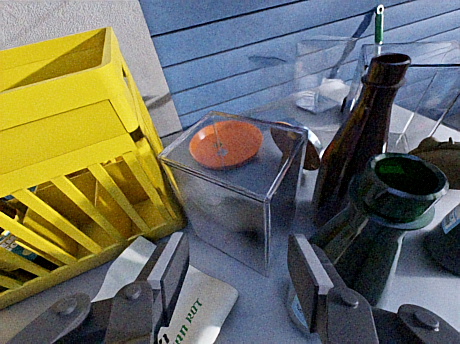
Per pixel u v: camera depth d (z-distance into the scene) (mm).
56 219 237
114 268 265
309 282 78
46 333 56
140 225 298
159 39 592
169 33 597
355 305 63
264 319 244
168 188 282
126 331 57
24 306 293
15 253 268
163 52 612
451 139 291
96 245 289
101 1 428
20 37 417
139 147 224
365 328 57
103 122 194
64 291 300
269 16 661
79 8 423
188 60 665
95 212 253
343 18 771
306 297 82
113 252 311
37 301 295
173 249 94
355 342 53
